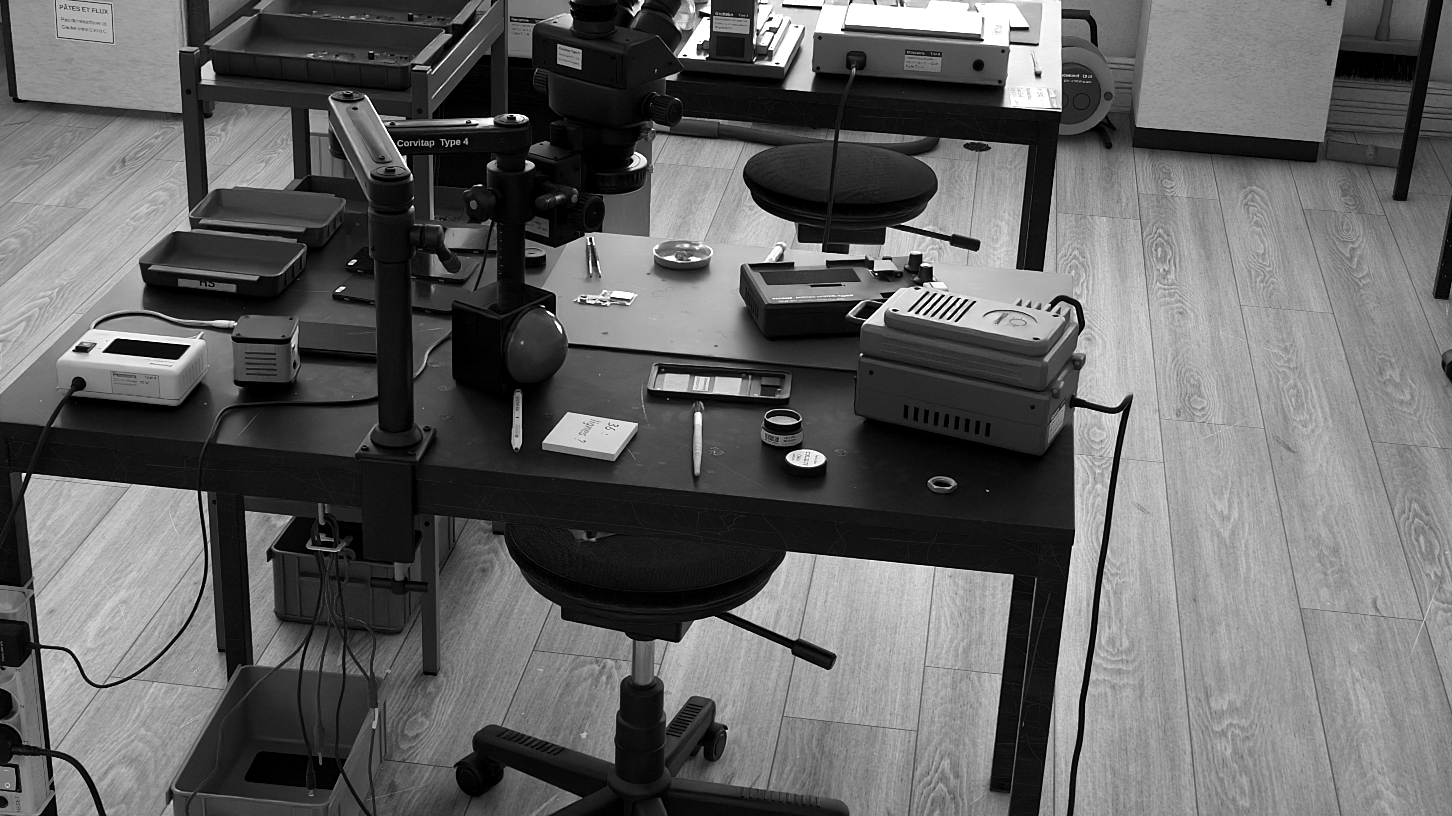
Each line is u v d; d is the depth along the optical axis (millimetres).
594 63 2401
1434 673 3328
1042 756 2220
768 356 2442
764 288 2500
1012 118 3340
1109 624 3420
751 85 3381
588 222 2405
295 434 2223
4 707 2315
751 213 5029
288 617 3319
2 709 2310
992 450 2257
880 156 3859
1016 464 2230
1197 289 4717
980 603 3462
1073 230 5016
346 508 3108
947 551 2140
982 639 3363
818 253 2736
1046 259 4842
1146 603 3484
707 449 2231
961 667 3287
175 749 3010
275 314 2498
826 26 3434
